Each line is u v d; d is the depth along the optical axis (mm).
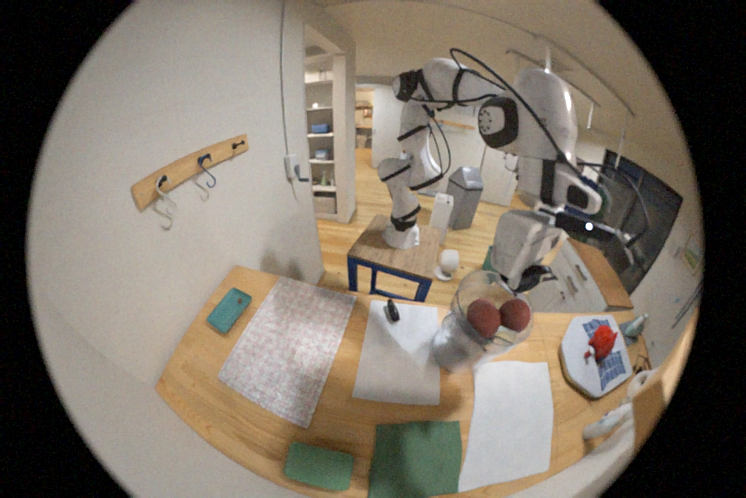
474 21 549
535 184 169
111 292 178
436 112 2612
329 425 308
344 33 1039
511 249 183
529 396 300
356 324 523
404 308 566
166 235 368
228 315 500
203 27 161
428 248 883
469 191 2090
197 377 328
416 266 790
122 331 194
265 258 926
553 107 105
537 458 144
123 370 154
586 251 926
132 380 162
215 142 473
